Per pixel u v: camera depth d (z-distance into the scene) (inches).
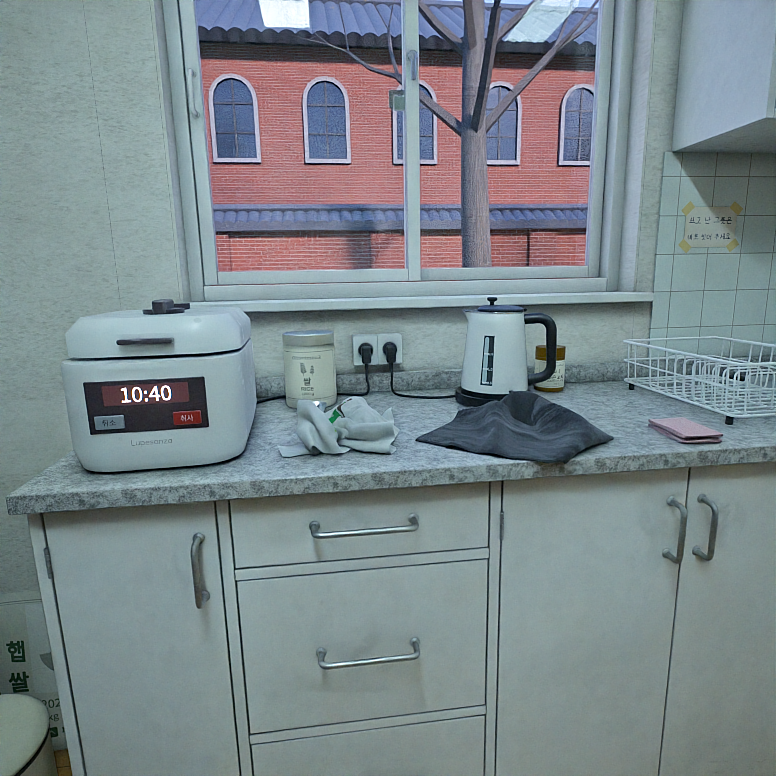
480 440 36.19
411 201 54.80
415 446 36.10
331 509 32.71
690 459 34.23
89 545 31.14
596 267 60.35
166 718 34.09
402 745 36.96
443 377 54.34
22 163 46.42
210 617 33.09
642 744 39.84
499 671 36.79
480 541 34.54
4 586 53.75
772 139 49.40
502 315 44.90
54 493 29.28
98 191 47.66
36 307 48.91
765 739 41.41
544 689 37.61
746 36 43.85
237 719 34.80
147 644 32.89
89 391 30.10
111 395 30.34
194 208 51.89
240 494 30.68
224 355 32.72
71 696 32.94
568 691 37.93
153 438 31.33
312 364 46.46
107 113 46.51
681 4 51.12
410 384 54.03
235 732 35.03
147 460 31.74
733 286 57.55
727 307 57.96
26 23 44.39
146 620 32.56
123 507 30.95
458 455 34.10
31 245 47.81
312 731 35.75
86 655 32.50
